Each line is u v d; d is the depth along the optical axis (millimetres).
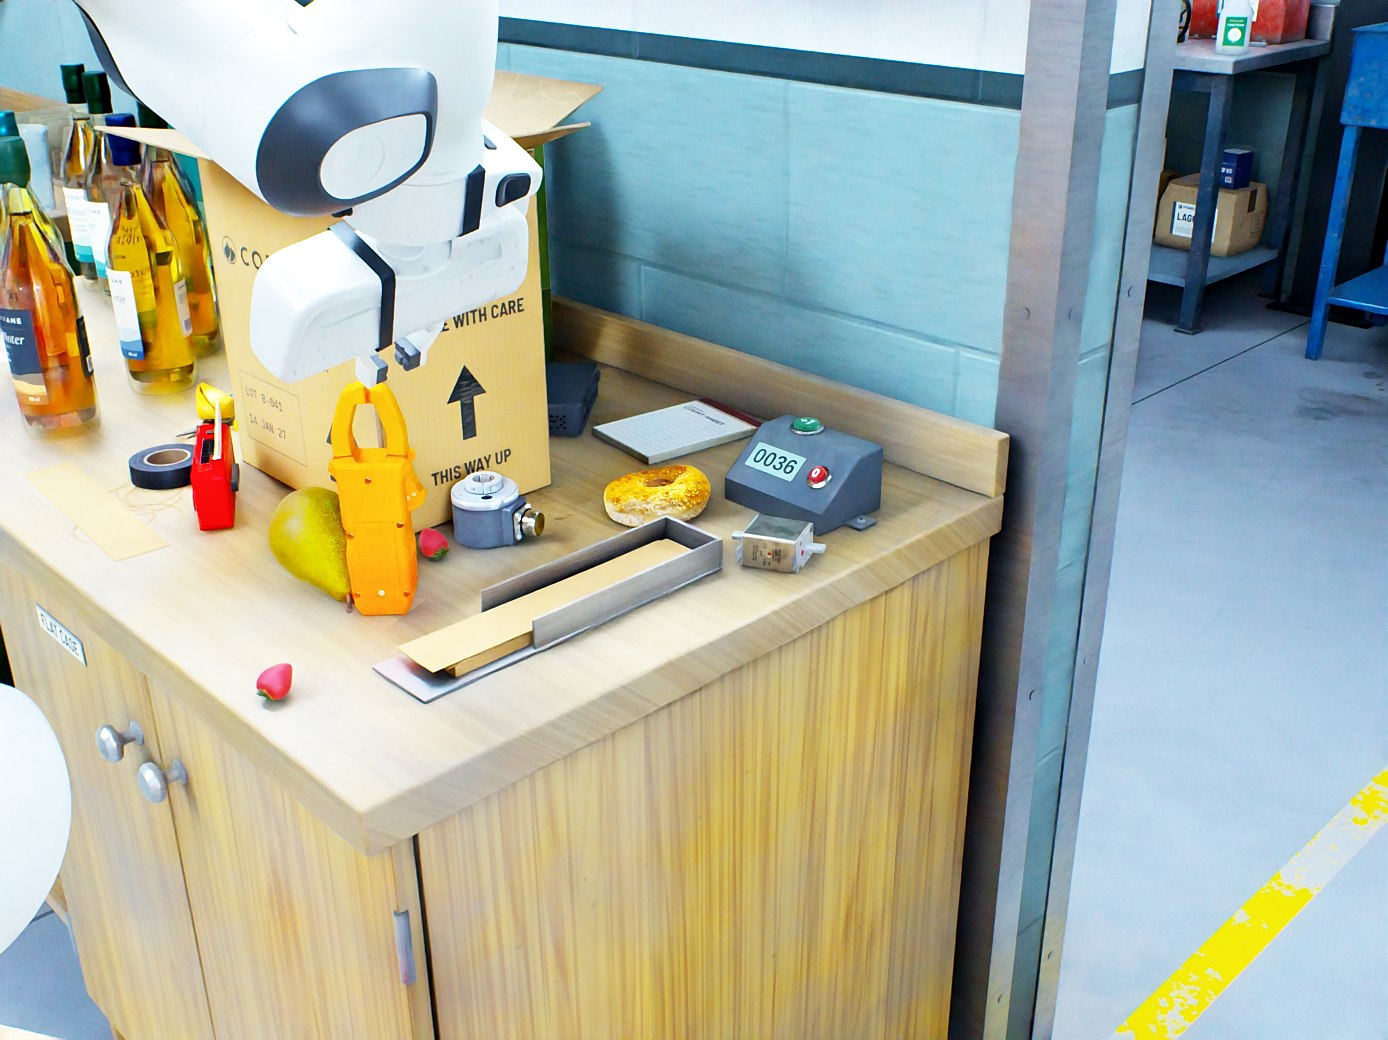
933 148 1318
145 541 1268
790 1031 1384
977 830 1532
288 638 1110
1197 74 4094
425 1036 1029
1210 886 2025
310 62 732
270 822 1100
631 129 1605
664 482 1315
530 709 1015
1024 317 1296
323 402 1273
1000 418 1350
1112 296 1341
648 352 1635
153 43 757
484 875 1020
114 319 1883
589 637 1107
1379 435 3578
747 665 1164
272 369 906
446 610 1149
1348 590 2831
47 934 1953
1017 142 1253
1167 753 2325
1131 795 2222
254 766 1090
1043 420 1315
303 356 904
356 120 739
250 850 1151
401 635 1113
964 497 1342
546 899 1075
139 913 1441
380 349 954
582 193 1699
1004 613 1416
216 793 1170
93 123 2279
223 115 739
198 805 1211
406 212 855
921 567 1285
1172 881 2036
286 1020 1210
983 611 1406
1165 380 3962
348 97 736
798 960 1355
